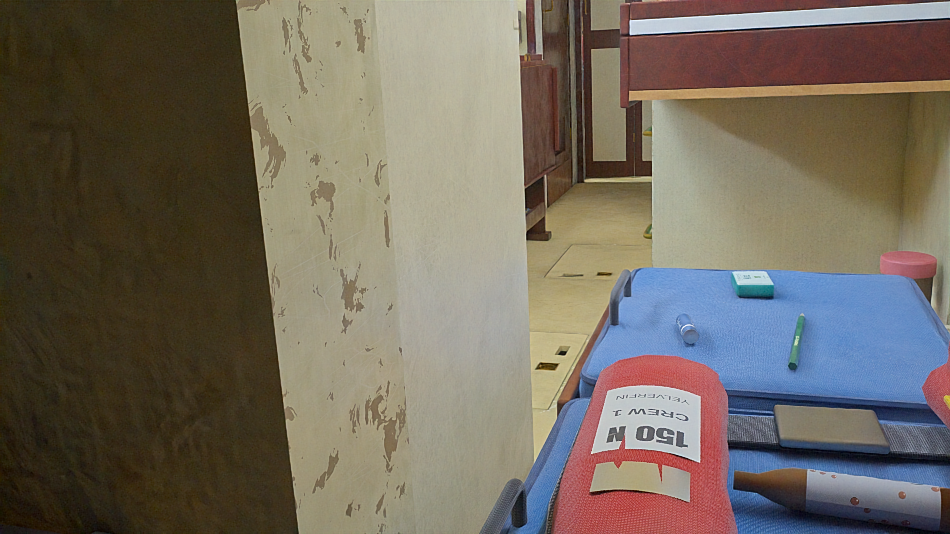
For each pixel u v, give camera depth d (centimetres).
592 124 470.7
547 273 293.9
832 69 100.2
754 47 102.2
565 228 362.2
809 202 140.6
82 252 31.8
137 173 30.1
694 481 43.8
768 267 145.3
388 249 39.6
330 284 34.1
